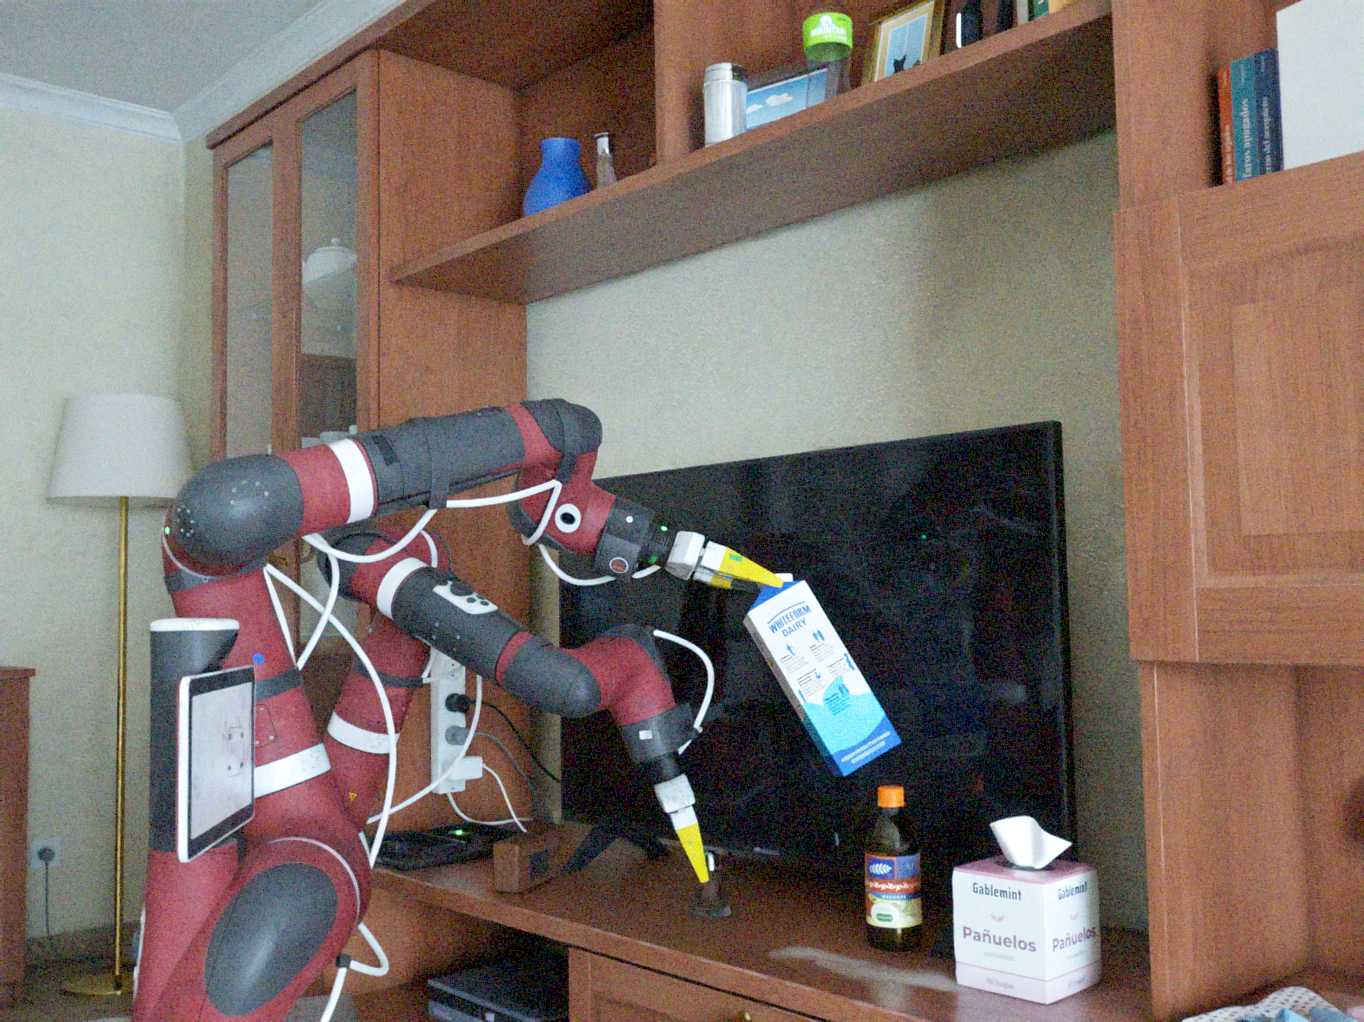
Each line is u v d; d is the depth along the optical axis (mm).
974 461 1630
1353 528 1138
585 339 2587
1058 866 1435
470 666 1712
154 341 4040
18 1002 3289
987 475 1615
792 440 2168
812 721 1590
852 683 1600
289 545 2634
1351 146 1232
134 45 3562
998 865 1446
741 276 2270
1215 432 1237
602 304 2552
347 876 1328
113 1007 3276
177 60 3664
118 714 3539
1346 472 1144
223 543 1315
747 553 1917
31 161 3832
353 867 1368
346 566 1798
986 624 1609
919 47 1761
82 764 3823
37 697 3753
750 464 1919
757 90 1954
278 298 2709
